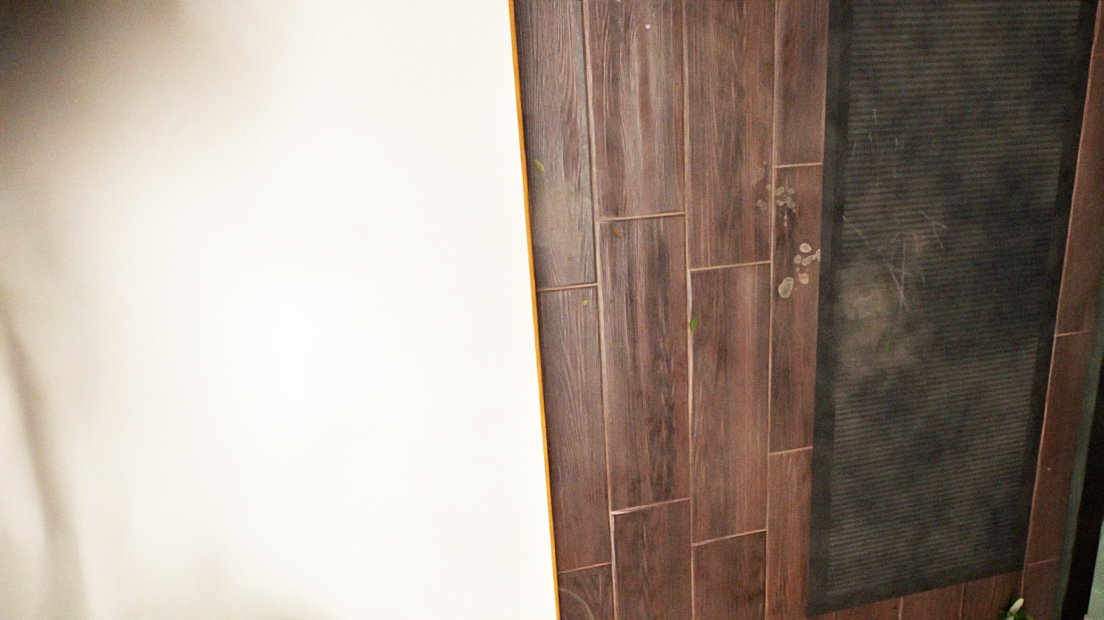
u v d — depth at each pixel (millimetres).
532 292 177
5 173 143
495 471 185
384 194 161
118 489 164
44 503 161
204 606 176
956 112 1169
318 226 160
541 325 1101
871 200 1174
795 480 1287
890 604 1418
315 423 171
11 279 148
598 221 1082
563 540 1207
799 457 1276
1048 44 1176
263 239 158
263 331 163
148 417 162
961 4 1122
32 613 167
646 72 1039
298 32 149
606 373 1147
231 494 171
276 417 168
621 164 1065
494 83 161
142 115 146
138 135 147
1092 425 1384
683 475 1229
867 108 1130
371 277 165
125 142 147
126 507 166
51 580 166
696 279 1141
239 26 146
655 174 1082
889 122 1145
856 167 1152
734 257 1147
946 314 1266
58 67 141
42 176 145
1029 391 1356
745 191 1122
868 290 1216
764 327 1192
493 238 170
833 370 1241
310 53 151
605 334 1129
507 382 180
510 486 187
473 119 162
